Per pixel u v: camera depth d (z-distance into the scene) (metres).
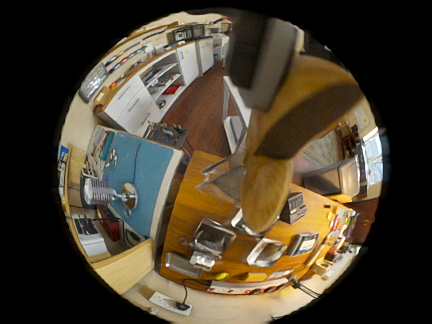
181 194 0.318
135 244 0.264
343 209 0.273
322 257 0.201
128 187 0.300
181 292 0.164
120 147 0.353
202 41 0.614
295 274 0.210
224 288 0.196
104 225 0.202
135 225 0.285
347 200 0.280
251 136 0.071
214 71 1.480
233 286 0.208
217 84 1.364
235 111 1.234
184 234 0.291
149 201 0.309
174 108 1.258
